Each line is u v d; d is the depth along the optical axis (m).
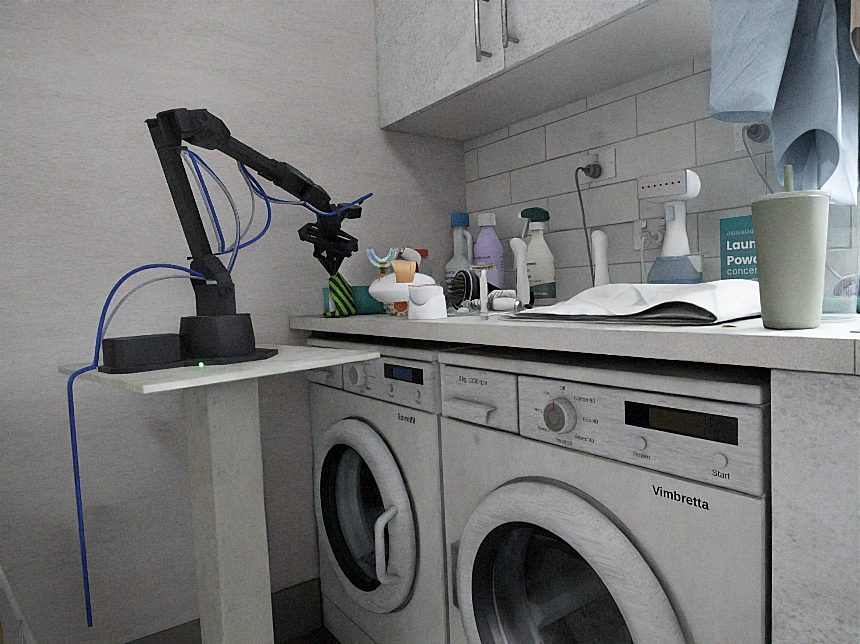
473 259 1.788
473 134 1.863
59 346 1.291
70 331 1.303
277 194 1.582
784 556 0.594
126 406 1.373
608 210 1.500
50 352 1.281
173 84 1.422
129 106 1.366
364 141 1.737
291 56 1.599
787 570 0.592
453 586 1.061
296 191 1.209
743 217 1.056
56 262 1.285
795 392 0.576
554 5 1.177
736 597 0.657
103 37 1.331
